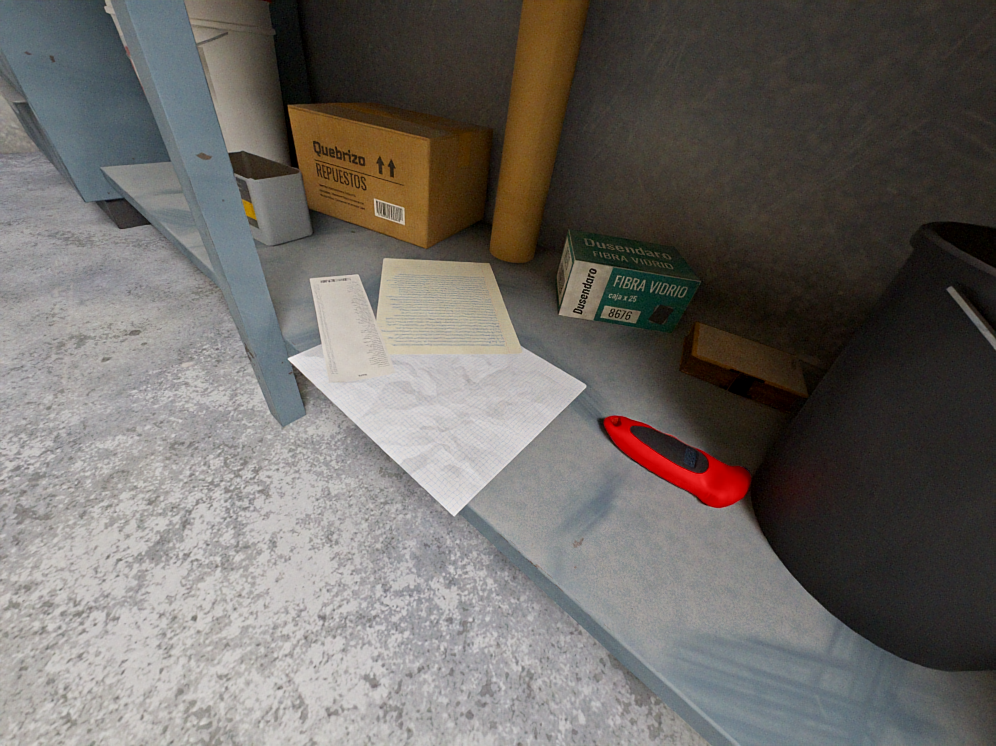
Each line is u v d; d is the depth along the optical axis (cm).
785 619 29.9
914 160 46.7
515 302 63.6
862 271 54.7
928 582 23.8
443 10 79.2
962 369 20.3
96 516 43.8
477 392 45.5
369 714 34.0
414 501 50.6
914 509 23.3
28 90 75.9
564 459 39.5
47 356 61.8
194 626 37.2
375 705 34.5
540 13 51.2
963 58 41.0
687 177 64.0
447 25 80.1
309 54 113.5
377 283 62.6
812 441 30.7
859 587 27.8
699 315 68.7
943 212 47.0
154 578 39.9
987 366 19.2
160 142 95.6
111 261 86.5
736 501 35.9
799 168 54.2
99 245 91.4
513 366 50.2
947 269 21.0
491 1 72.0
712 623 29.0
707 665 26.8
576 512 34.9
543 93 56.7
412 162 66.0
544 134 60.7
